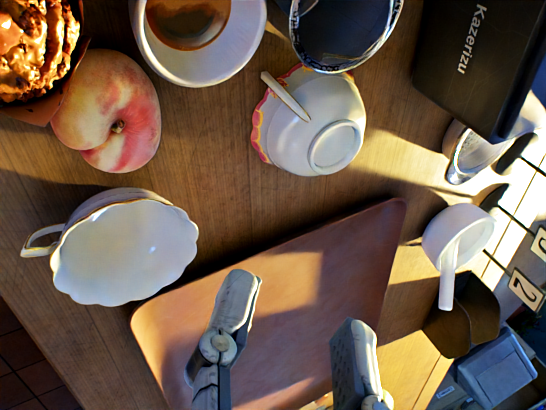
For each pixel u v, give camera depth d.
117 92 0.265
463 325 0.760
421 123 0.475
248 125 0.373
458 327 0.775
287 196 0.452
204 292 0.483
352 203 0.510
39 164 0.312
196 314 0.502
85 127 0.268
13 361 1.776
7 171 0.305
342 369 0.164
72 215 0.317
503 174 0.619
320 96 0.345
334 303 0.637
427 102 0.458
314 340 0.685
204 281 0.471
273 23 0.283
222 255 0.464
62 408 2.126
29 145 0.300
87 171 0.332
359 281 0.630
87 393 0.510
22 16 0.183
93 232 0.357
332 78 0.356
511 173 0.626
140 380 0.543
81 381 0.491
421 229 0.624
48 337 0.424
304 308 0.607
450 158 0.496
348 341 0.170
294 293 0.570
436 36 0.371
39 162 0.311
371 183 0.503
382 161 0.486
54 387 1.998
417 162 0.517
